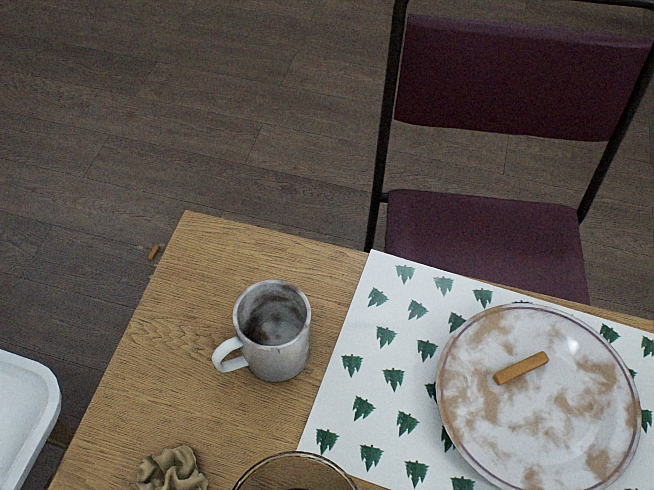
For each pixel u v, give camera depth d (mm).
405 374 702
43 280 1620
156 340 721
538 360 697
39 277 1625
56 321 1555
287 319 724
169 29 2204
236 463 645
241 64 2103
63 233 1705
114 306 1581
